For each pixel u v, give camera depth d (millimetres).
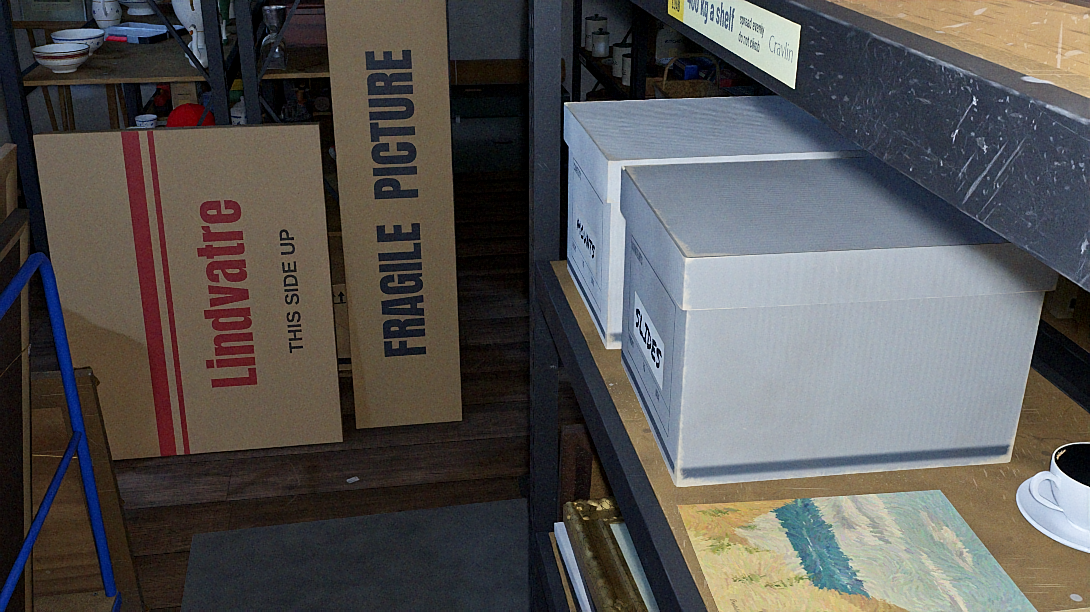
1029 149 409
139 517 3040
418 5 3094
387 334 3399
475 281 4624
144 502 3108
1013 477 1160
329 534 2962
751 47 695
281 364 3295
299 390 3325
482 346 4047
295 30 3549
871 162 1323
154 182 3101
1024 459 1193
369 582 2775
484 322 4243
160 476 3232
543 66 1604
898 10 579
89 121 6130
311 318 3274
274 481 3211
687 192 1211
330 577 2793
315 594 2731
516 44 6350
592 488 2030
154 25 3829
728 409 1110
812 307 1075
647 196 1197
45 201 3066
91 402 2304
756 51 687
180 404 3276
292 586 2759
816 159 1334
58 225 3088
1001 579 1001
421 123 3203
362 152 3202
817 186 1234
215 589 2747
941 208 1165
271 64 3271
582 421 3543
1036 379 1366
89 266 3130
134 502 3107
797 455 1145
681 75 5437
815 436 1138
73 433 2286
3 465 2070
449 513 3055
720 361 1085
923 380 1128
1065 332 1494
